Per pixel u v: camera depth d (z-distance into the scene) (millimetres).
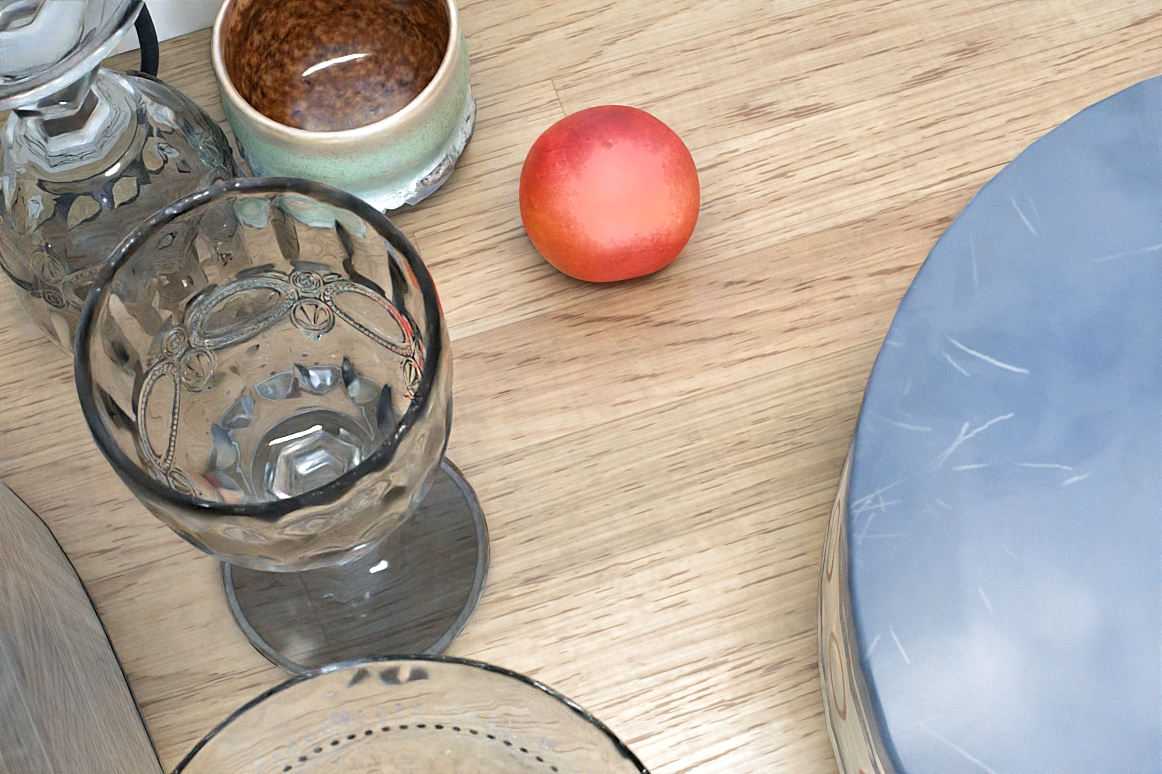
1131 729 415
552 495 543
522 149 590
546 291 569
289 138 517
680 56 604
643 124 539
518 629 526
